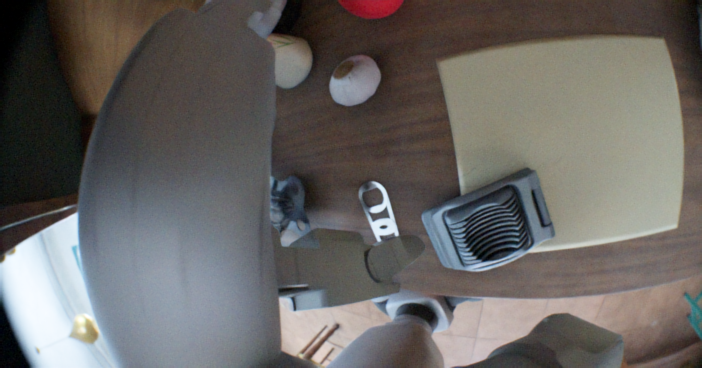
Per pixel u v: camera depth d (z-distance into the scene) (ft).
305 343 7.062
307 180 0.983
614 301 2.059
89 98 0.803
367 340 1.004
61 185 0.455
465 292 0.723
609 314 2.102
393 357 0.785
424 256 0.779
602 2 0.277
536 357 0.189
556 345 0.184
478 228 0.603
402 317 1.195
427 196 0.731
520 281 0.612
